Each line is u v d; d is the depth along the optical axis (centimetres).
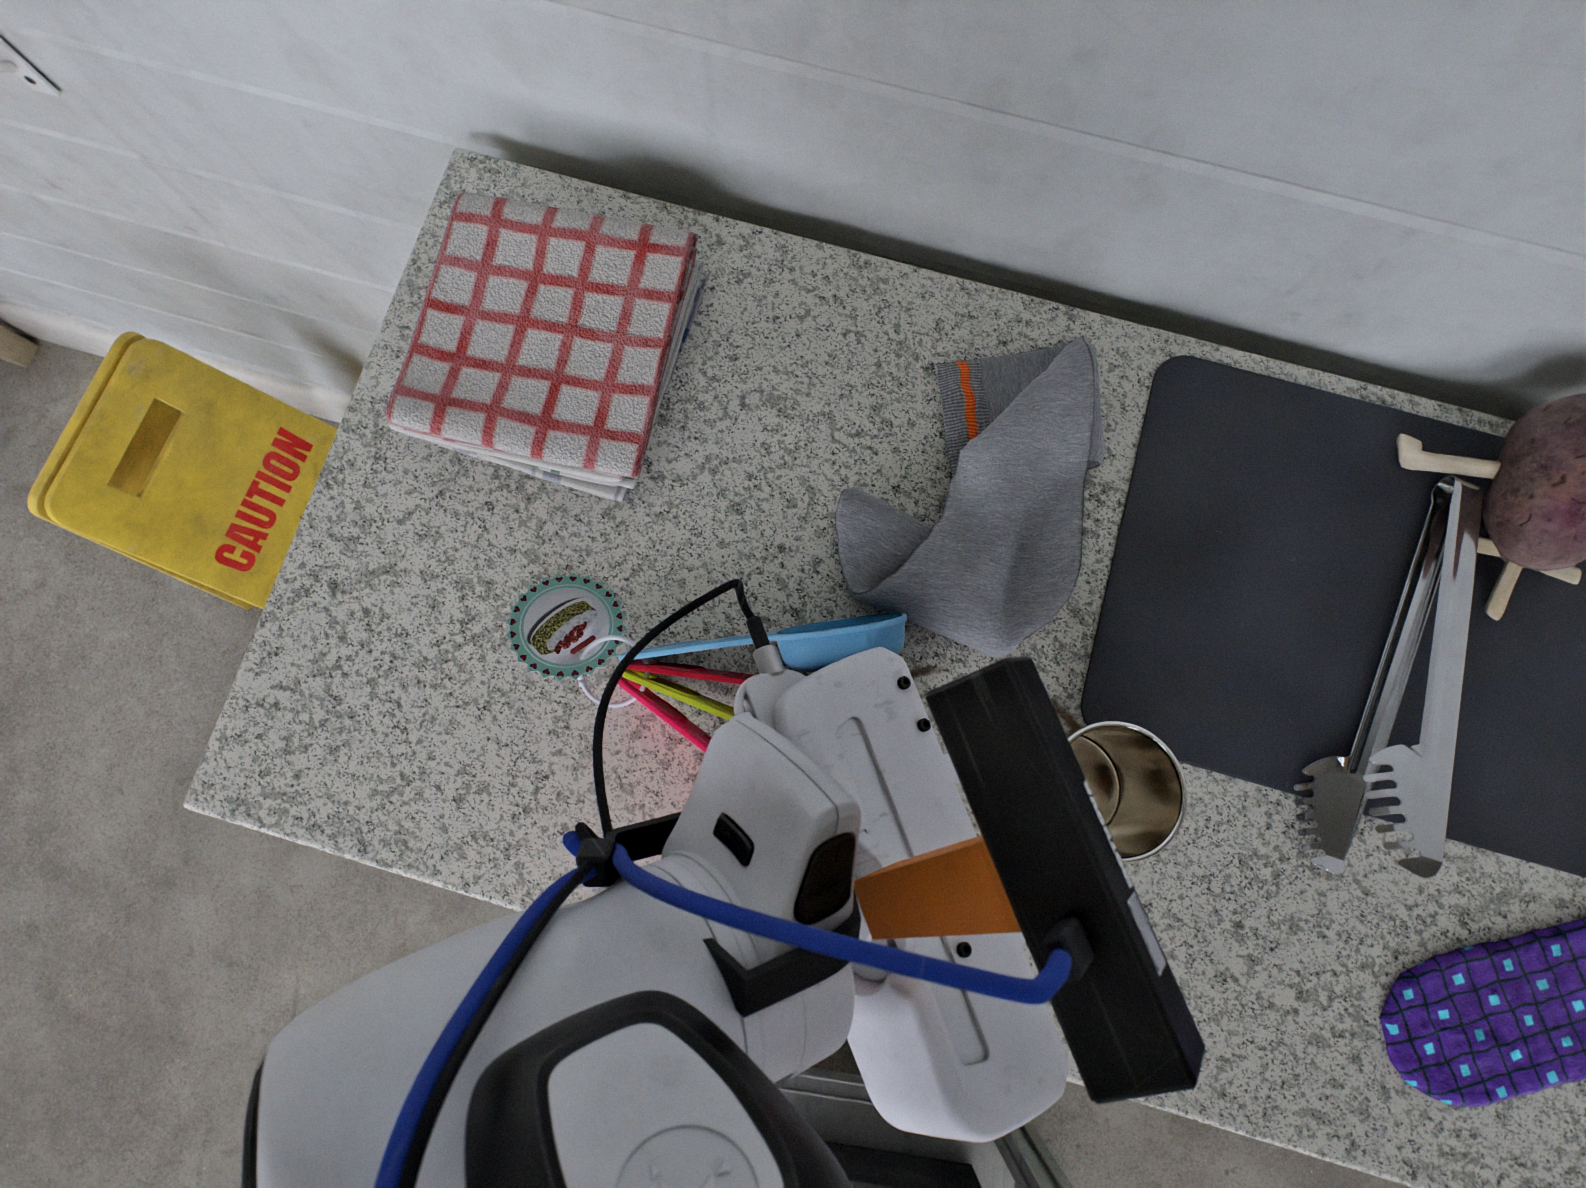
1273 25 36.4
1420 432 53.7
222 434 94.6
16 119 77.0
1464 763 49.8
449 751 50.3
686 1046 22.3
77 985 130.3
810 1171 20.2
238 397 95.1
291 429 102.1
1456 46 35.1
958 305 55.7
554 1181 18.7
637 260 51.5
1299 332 55.2
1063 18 38.8
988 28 40.4
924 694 50.9
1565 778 49.6
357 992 24.4
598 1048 22.0
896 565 50.9
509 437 49.1
